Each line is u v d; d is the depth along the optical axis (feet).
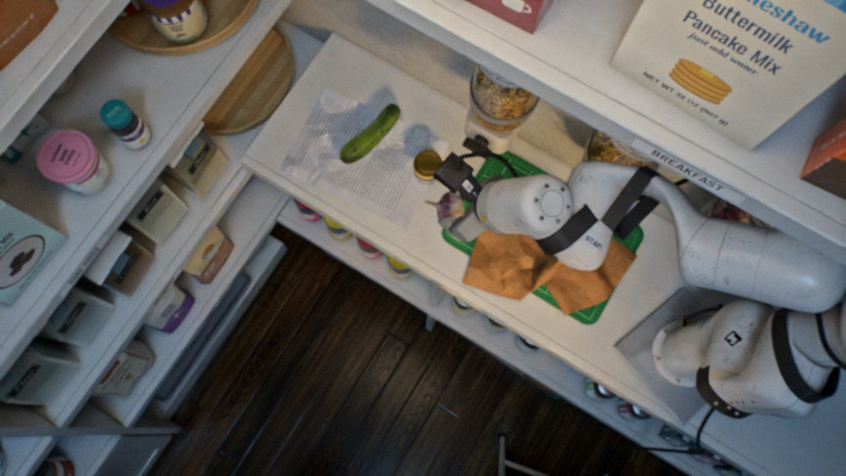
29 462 4.522
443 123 4.873
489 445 7.026
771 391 3.075
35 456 4.531
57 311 4.089
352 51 5.013
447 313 5.915
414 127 4.862
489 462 6.983
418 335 7.307
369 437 7.038
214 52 4.053
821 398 2.997
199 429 7.047
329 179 4.758
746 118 1.962
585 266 2.938
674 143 2.084
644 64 2.040
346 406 7.115
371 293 7.420
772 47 1.694
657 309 4.515
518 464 6.573
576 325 4.511
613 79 2.137
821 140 2.034
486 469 6.966
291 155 4.802
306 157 4.799
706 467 5.607
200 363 6.982
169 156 3.957
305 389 7.156
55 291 3.683
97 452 5.605
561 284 4.530
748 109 1.927
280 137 4.837
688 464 5.616
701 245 2.629
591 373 4.433
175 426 6.928
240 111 5.093
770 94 1.828
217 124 5.065
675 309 4.513
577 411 7.118
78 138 3.587
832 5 1.495
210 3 4.054
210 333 6.991
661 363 4.390
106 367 4.708
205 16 3.936
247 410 7.098
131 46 3.954
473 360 7.244
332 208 4.706
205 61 4.037
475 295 4.558
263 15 4.118
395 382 7.180
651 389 4.390
